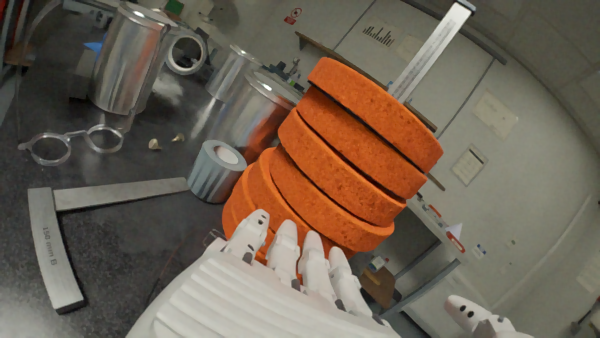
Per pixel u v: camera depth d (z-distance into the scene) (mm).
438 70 1678
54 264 64
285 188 173
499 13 1008
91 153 155
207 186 218
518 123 1305
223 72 485
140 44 187
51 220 79
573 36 502
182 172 239
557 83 934
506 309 1204
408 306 1570
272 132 273
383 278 1671
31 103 112
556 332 506
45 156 106
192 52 614
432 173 1726
